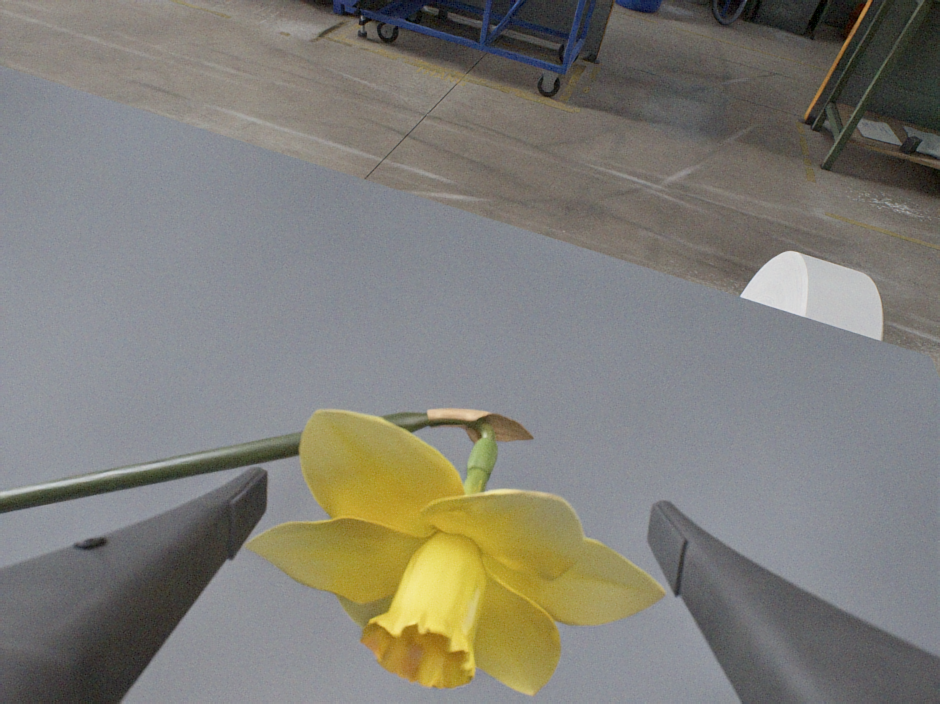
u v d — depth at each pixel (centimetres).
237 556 41.6
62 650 8.0
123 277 58.5
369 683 37.5
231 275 61.3
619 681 40.0
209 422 48.7
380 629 13.4
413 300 63.2
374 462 13.5
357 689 37.1
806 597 10.8
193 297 58.2
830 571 48.7
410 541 14.8
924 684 8.6
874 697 8.2
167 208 67.1
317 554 15.2
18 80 81.0
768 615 10.2
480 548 14.9
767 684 9.4
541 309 65.7
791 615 10.2
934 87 343.8
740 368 64.4
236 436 48.2
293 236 67.4
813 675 8.7
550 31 367.5
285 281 62.0
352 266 65.5
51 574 9.5
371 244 68.8
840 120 338.8
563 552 12.5
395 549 15.0
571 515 11.5
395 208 74.7
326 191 74.8
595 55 385.1
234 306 58.3
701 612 12.0
